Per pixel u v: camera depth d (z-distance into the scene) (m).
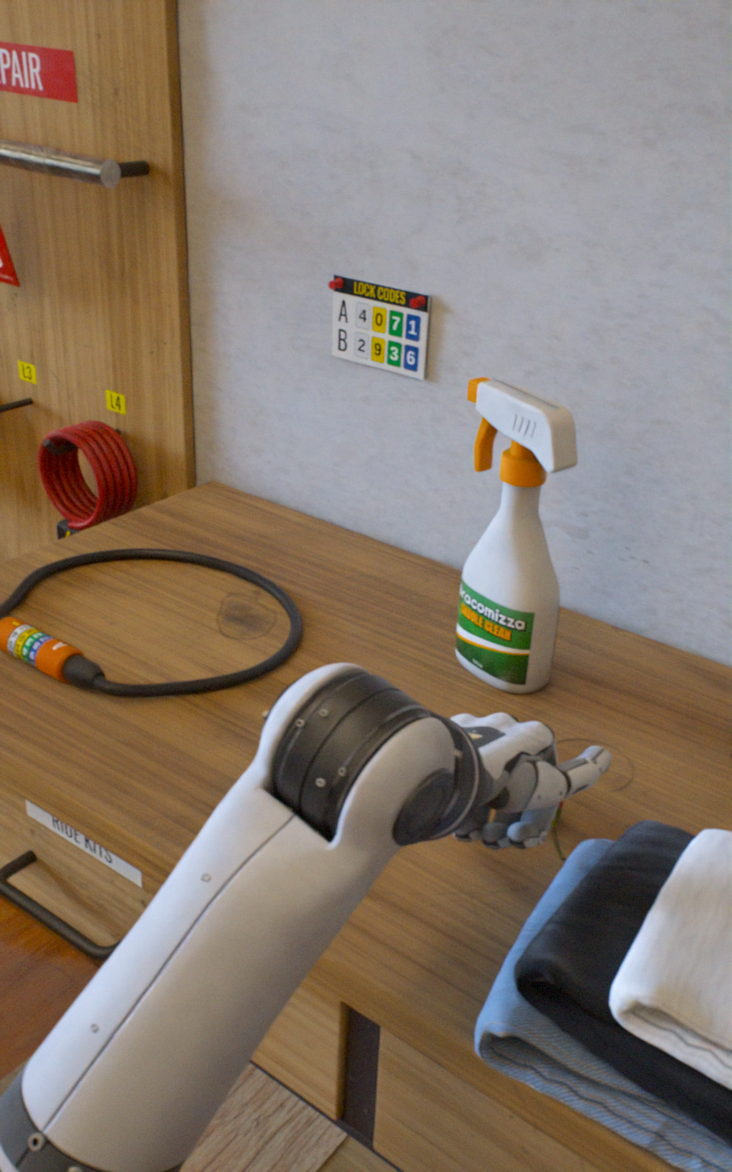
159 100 1.084
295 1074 0.748
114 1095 0.445
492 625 0.858
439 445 1.045
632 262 0.874
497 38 0.878
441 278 0.981
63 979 1.782
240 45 1.025
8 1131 0.454
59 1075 0.454
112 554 1.042
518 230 0.922
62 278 1.259
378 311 1.028
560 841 0.727
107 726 0.818
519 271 0.934
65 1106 0.447
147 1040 0.448
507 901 0.678
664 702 0.874
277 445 1.172
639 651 0.940
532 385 0.964
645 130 0.834
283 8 0.985
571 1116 0.559
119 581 1.012
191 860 0.472
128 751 0.793
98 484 1.228
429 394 1.032
